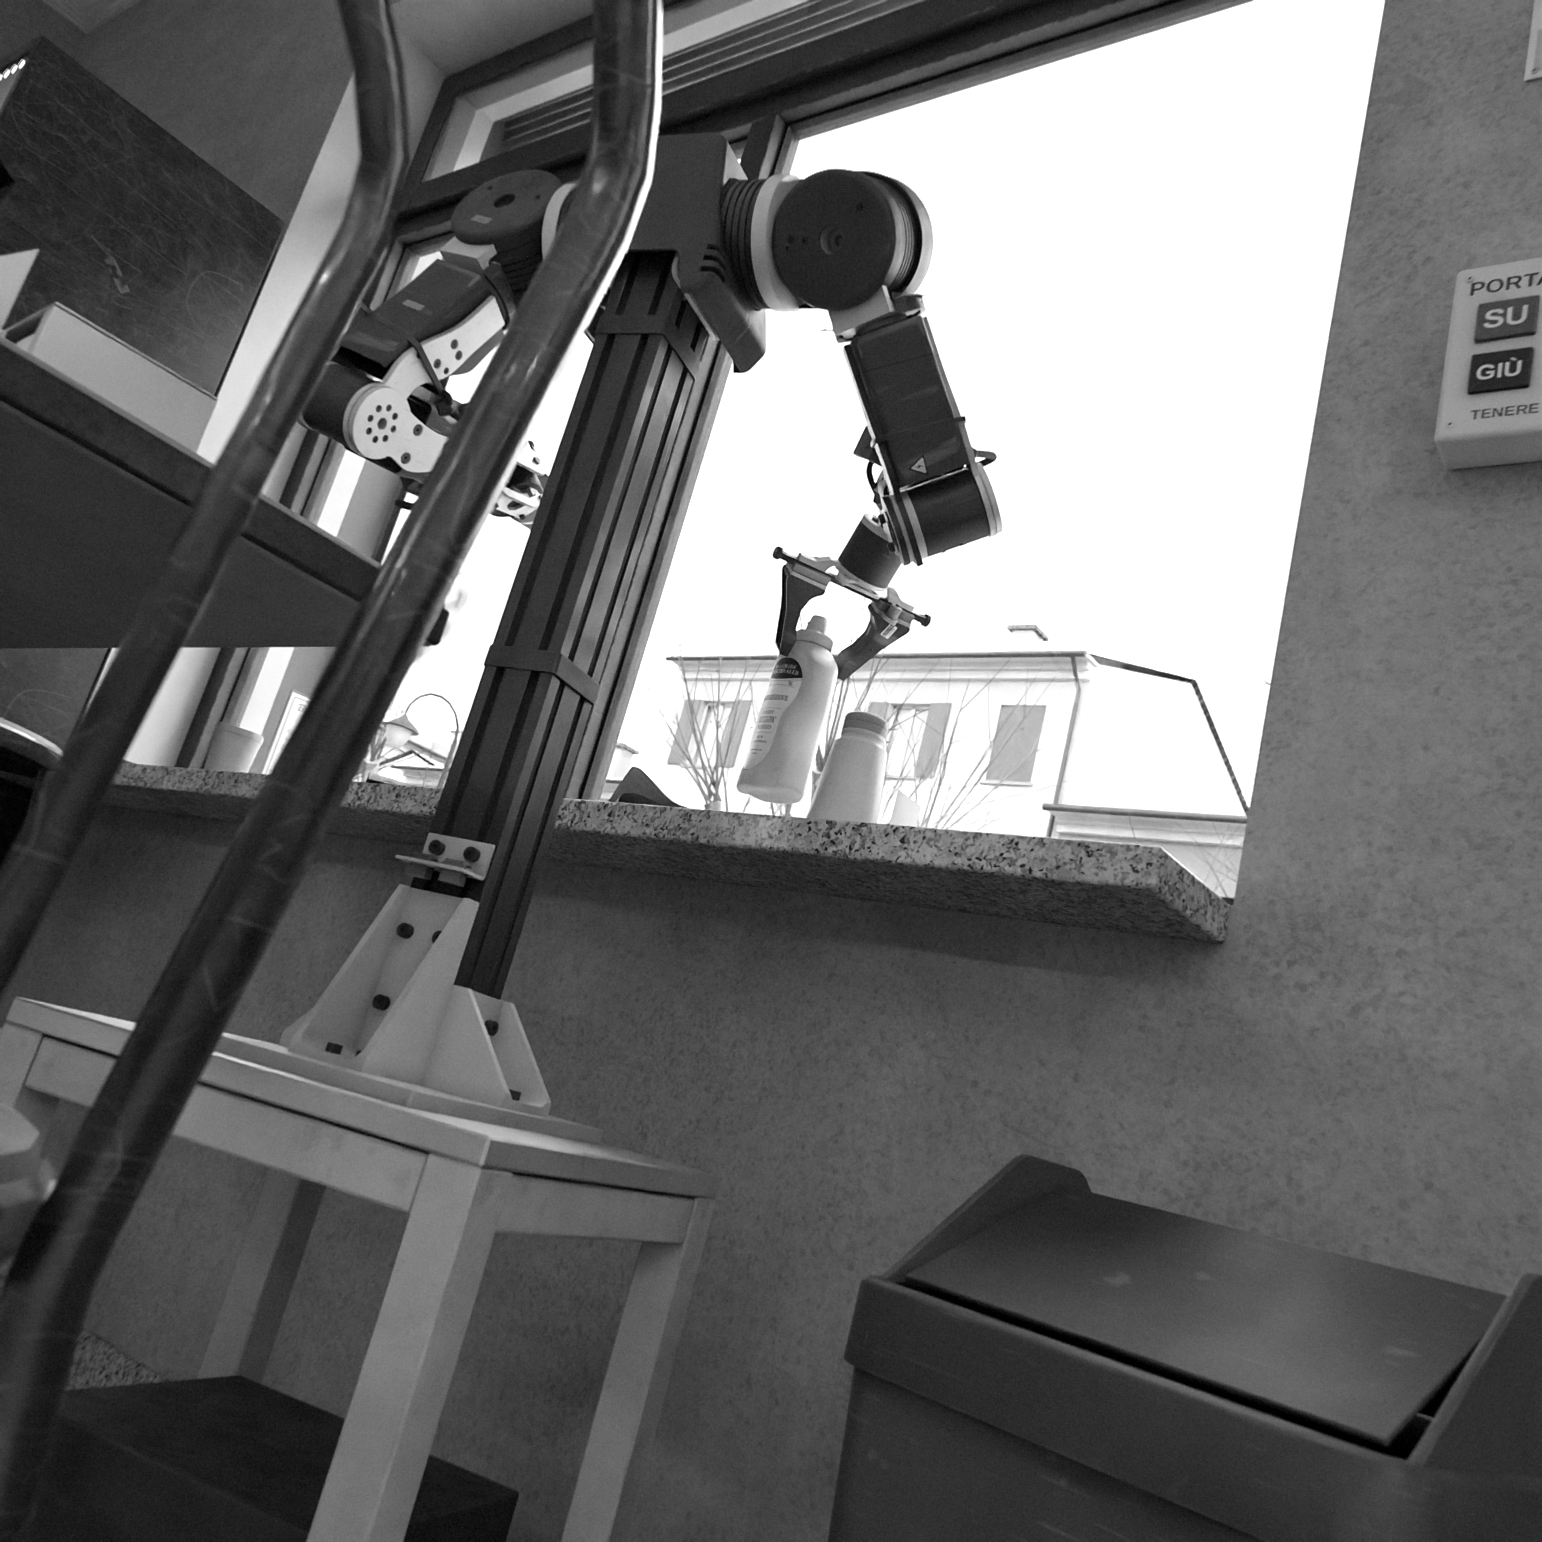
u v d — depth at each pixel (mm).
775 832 1095
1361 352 1110
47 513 698
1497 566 982
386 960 938
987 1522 615
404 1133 730
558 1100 1312
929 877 1033
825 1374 1050
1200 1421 558
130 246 2177
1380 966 927
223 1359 1038
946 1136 1065
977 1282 700
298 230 2483
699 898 1304
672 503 1856
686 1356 1126
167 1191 1614
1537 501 983
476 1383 1242
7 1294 335
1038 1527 597
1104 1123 997
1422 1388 563
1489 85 1134
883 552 1297
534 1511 1156
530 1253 1262
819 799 1129
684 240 1051
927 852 1004
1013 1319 787
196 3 3290
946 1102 1076
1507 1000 876
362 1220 1406
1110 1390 589
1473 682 962
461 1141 717
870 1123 1108
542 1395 1195
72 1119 1790
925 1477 645
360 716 378
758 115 2040
